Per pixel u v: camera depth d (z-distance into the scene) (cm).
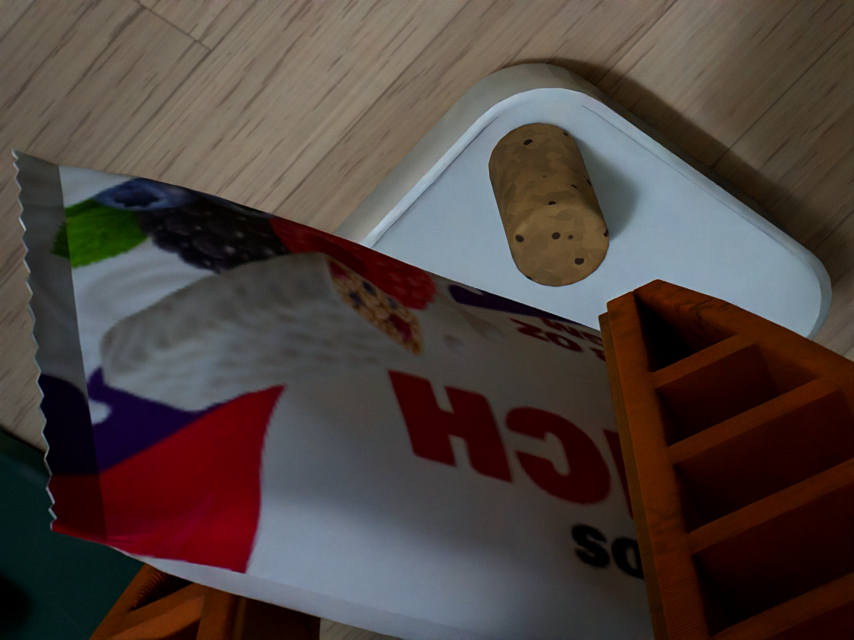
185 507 15.4
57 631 57.9
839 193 56.6
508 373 18.5
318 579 16.0
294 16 51.8
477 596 16.5
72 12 50.8
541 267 51.1
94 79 51.8
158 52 51.7
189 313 17.1
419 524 16.3
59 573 57.0
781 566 14.2
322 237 19.0
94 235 17.8
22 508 55.8
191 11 51.3
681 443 15.7
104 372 16.5
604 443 18.4
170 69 51.9
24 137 52.2
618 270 56.2
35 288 17.0
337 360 17.4
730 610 14.3
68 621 57.8
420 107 53.5
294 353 17.1
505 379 18.4
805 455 15.5
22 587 57.0
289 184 53.9
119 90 52.0
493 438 17.6
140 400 16.2
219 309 17.2
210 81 52.3
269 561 15.7
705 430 15.7
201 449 15.9
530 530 17.0
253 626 16.6
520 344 19.1
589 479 17.9
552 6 52.7
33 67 51.4
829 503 14.1
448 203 54.4
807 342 16.2
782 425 15.4
